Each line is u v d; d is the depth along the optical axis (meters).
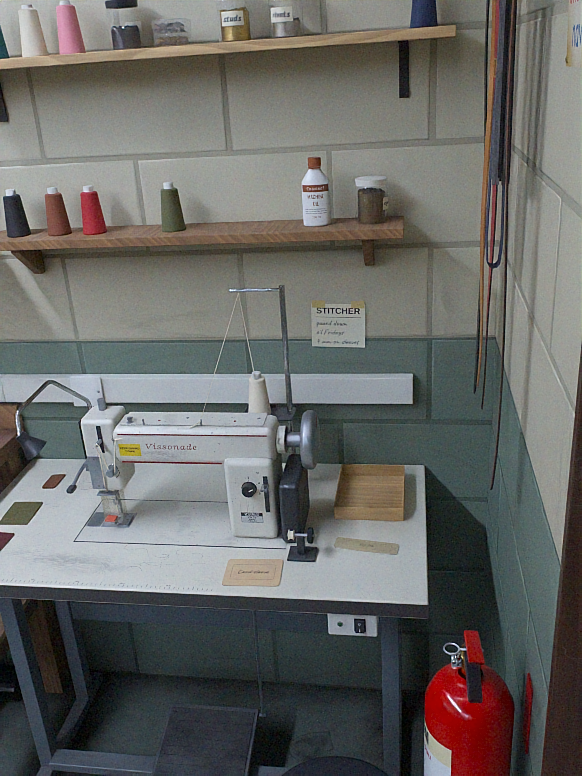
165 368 1.974
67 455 2.129
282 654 2.303
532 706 1.230
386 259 1.773
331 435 1.981
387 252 1.767
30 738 2.216
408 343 1.849
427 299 1.799
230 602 1.545
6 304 1.968
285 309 1.718
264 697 2.302
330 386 1.886
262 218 1.779
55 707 2.319
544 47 1.136
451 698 1.227
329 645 2.262
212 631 2.307
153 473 2.017
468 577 2.091
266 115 1.685
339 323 1.850
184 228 1.732
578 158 0.891
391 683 1.763
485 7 1.538
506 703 1.229
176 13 1.630
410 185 1.699
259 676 1.976
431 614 2.160
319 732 2.170
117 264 1.879
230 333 1.908
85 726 2.244
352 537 1.691
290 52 1.626
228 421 1.651
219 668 2.363
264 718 2.229
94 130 1.754
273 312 1.867
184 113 1.710
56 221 1.753
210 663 2.360
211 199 1.779
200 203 1.787
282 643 2.286
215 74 1.667
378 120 1.654
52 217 1.750
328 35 1.481
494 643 1.823
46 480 2.019
